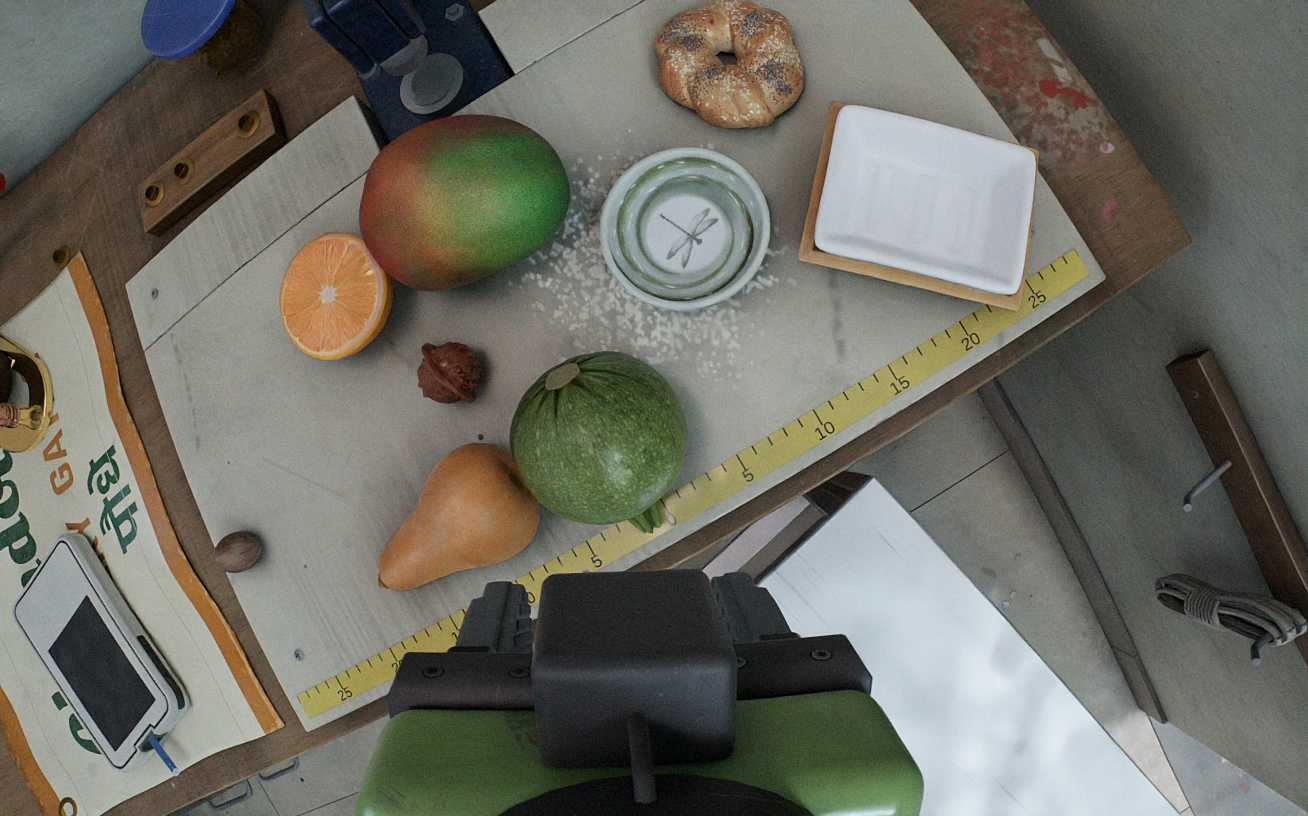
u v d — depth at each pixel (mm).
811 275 439
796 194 444
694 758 115
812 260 403
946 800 455
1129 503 840
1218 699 794
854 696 133
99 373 541
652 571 143
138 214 551
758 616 181
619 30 468
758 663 148
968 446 1200
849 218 414
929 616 470
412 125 500
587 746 112
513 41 477
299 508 466
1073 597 1153
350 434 466
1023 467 1165
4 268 572
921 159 409
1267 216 392
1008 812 448
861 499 482
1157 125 455
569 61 470
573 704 111
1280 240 391
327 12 342
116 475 529
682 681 111
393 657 449
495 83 495
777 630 175
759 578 518
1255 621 536
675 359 444
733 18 430
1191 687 868
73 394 544
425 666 145
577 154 463
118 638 488
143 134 559
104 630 491
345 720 487
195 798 498
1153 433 700
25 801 519
